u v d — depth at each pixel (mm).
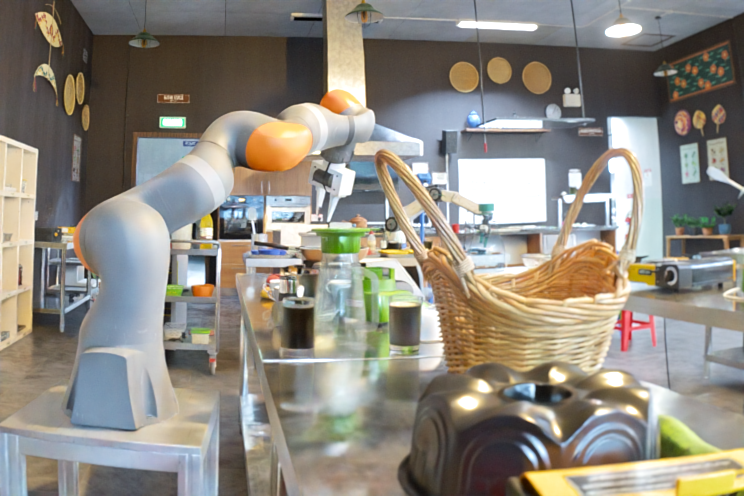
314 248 2397
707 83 7616
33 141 6293
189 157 1362
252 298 2030
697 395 2587
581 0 7019
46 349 4434
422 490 466
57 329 5264
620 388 443
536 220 8550
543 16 7720
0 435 1025
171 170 1335
